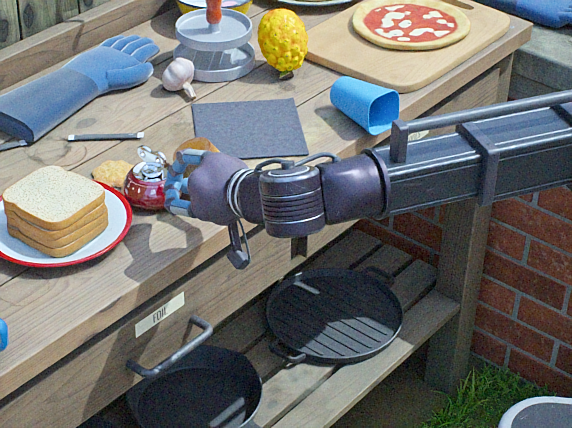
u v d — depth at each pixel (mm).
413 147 1353
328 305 2363
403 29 1969
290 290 2400
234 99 1812
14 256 1451
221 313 1637
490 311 2536
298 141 1706
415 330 2313
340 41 1943
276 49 1827
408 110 1812
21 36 1864
